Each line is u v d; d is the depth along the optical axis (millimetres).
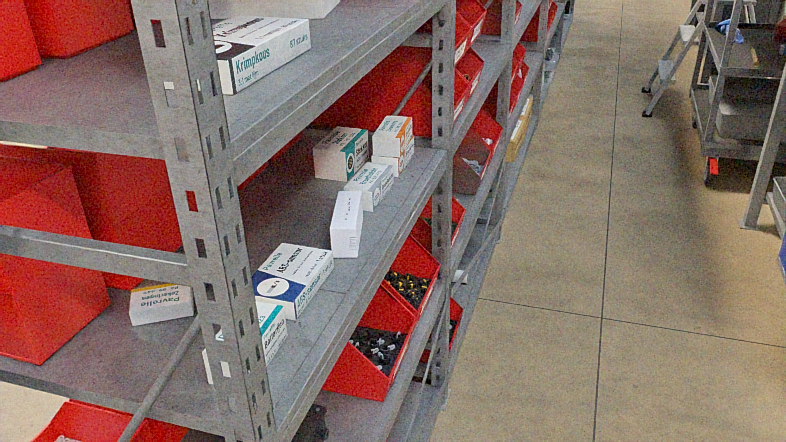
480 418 1881
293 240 1196
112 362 922
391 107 1589
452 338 1976
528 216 2890
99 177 964
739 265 2508
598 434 1817
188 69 531
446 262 1685
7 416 1947
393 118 1466
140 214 1062
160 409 844
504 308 2323
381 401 1351
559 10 4468
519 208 2956
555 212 2913
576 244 2676
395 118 1466
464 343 2166
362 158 1464
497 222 2680
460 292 2296
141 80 792
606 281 2445
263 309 926
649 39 5373
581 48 5204
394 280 1701
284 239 1200
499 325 2242
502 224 2782
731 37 2739
